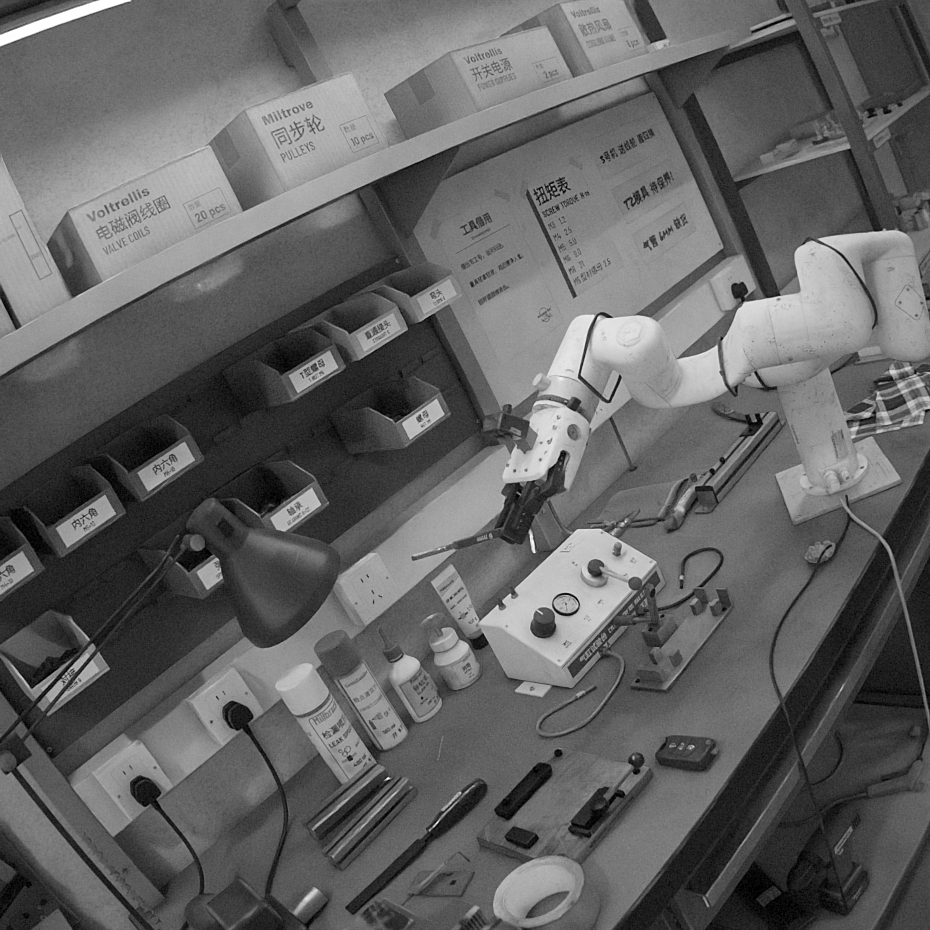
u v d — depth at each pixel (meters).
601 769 1.035
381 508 1.550
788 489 1.462
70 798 1.111
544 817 1.000
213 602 1.301
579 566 1.380
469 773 1.180
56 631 1.134
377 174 1.216
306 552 1.059
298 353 1.344
